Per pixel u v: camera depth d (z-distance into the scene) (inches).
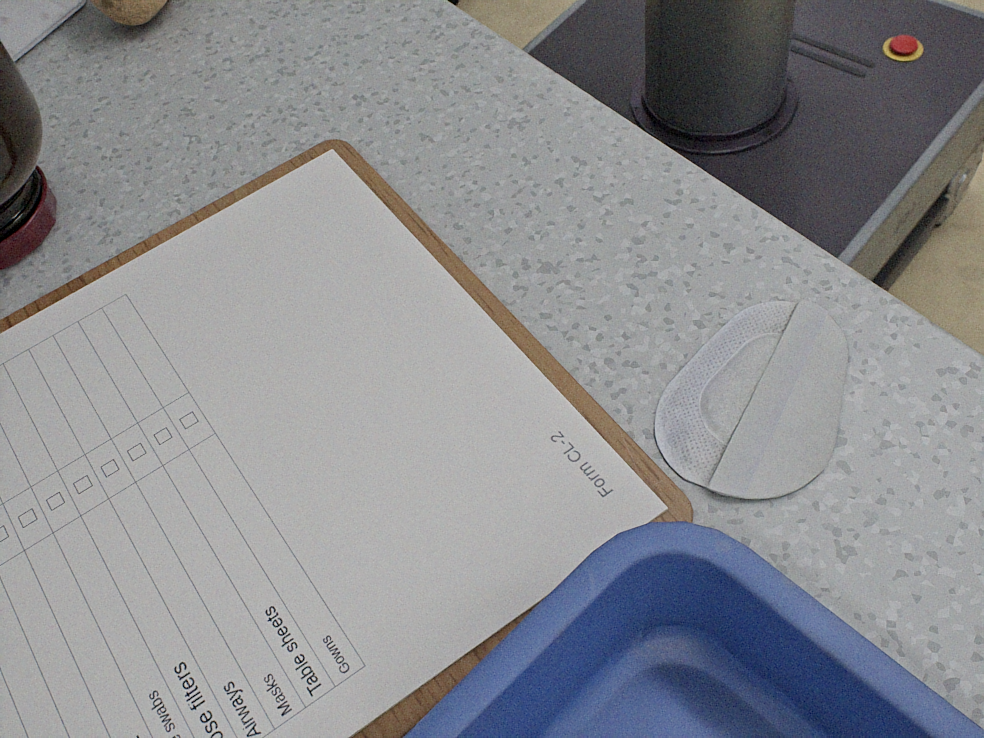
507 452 13.47
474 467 13.40
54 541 13.56
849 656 10.10
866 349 13.90
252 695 12.05
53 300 16.08
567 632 10.72
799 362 13.75
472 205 16.30
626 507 12.81
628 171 16.30
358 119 17.78
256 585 12.84
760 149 49.46
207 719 11.96
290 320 15.19
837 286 14.55
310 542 13.09
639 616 11.64
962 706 11.20
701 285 14.85
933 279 57.51
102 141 18.30
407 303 15.09
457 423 13.82
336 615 12.48
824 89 51.21
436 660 12.02
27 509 13.89
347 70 18.56
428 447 13.66
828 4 54.76
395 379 14.35
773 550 12.46
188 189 17.32
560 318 14.83
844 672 10.13
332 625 12.42
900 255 52.86
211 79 18.90
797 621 10.36
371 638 12.27
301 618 12.52
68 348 15.41
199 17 20.03
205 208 16.82
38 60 19.89
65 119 18.77
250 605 12.70
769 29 45.19
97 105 18.89
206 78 18.94
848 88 51.04
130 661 12.48
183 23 19.98
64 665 12.56
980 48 51.48
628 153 16.52
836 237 45.88
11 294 16.46
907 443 13.04
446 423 13.84
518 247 15.69
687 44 45.88
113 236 16.91
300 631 12.43
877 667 10.01
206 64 19.17
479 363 14.33
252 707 11.97
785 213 47.02
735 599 10.92
